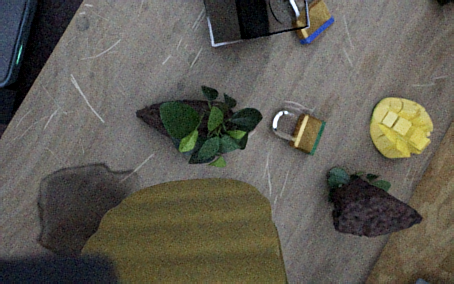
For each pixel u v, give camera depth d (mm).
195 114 310
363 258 560
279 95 432
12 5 821
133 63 352
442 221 521
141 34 350
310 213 493
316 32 416
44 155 335
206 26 376
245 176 435
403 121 484
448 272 482
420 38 516
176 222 168
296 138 440
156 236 156
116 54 344
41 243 349
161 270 135
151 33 354
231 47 393
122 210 181
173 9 358
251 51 405
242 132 324
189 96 384
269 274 127
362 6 459
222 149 329
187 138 318
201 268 134
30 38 1052
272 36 412
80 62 332
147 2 346
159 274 133
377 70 493
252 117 333
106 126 353
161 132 374
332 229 517
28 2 843
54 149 337
